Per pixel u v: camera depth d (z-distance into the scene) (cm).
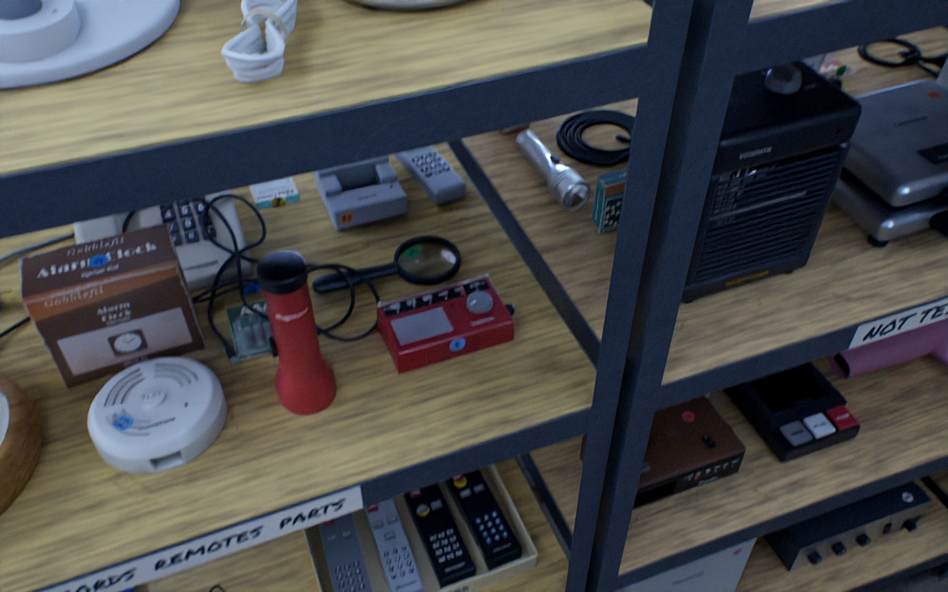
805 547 163.2
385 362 96.8
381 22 65.1
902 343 146.6
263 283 79.4
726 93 68.7
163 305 92.1
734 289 104.9
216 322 101.5
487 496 129.4
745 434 141.2
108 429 85.8
